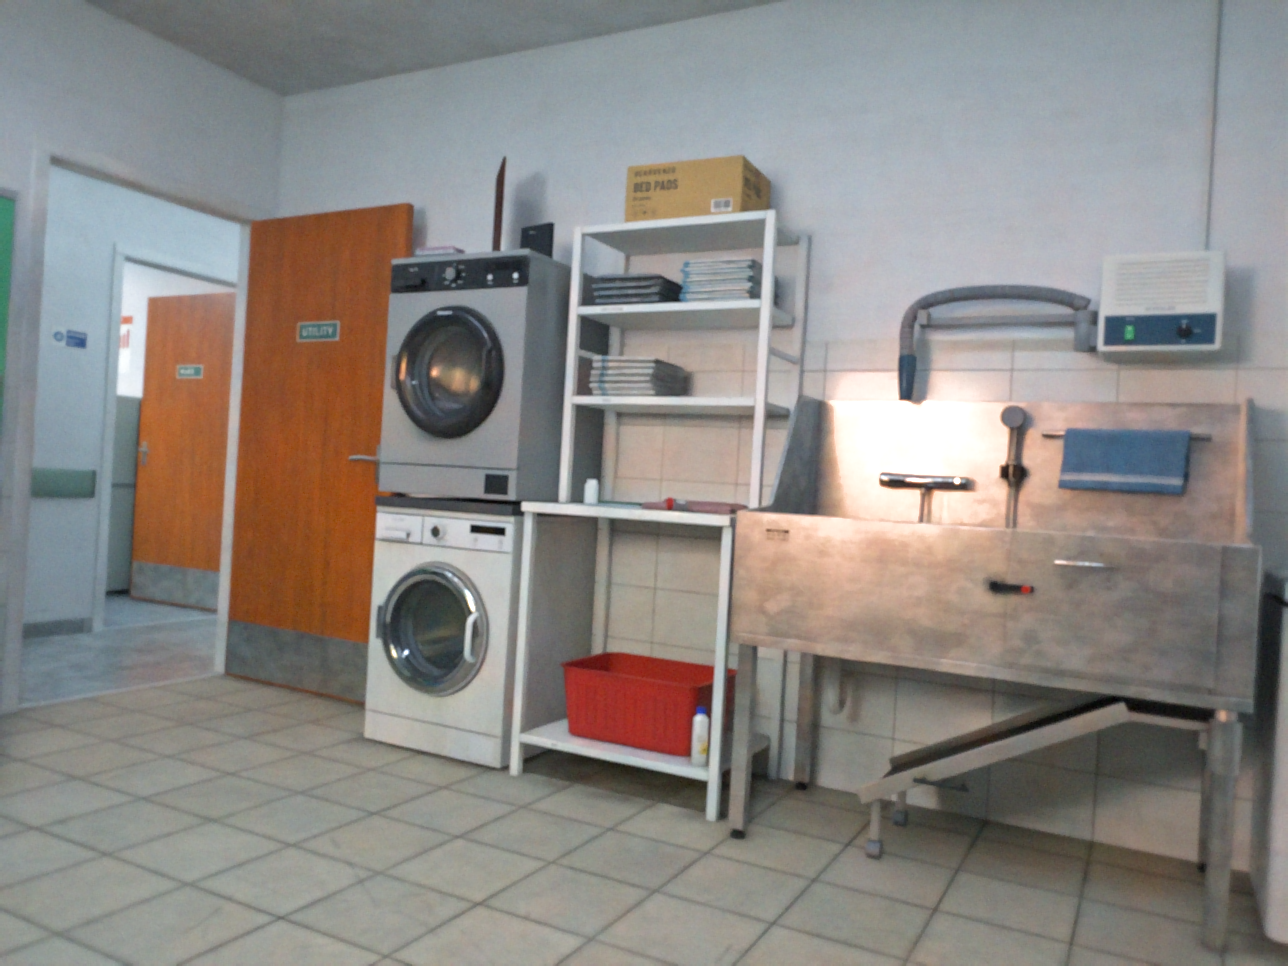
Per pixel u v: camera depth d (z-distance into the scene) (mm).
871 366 3233
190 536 6428
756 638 2688
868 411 3209
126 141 3898
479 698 3257
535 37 3806
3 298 3087
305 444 4223
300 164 4505
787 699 3335
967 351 3090
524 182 3911
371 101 4310
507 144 3956
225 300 6341
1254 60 2749
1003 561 2394
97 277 5276
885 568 2528
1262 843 2336
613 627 3661
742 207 3154
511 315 3242
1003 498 3004
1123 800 2848
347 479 4097
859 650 2554
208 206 4243
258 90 4442
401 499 3422
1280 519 2688
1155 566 2228
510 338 3241
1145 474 2759
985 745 2662
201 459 6401
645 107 3662
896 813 2899
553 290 3354
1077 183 2954
